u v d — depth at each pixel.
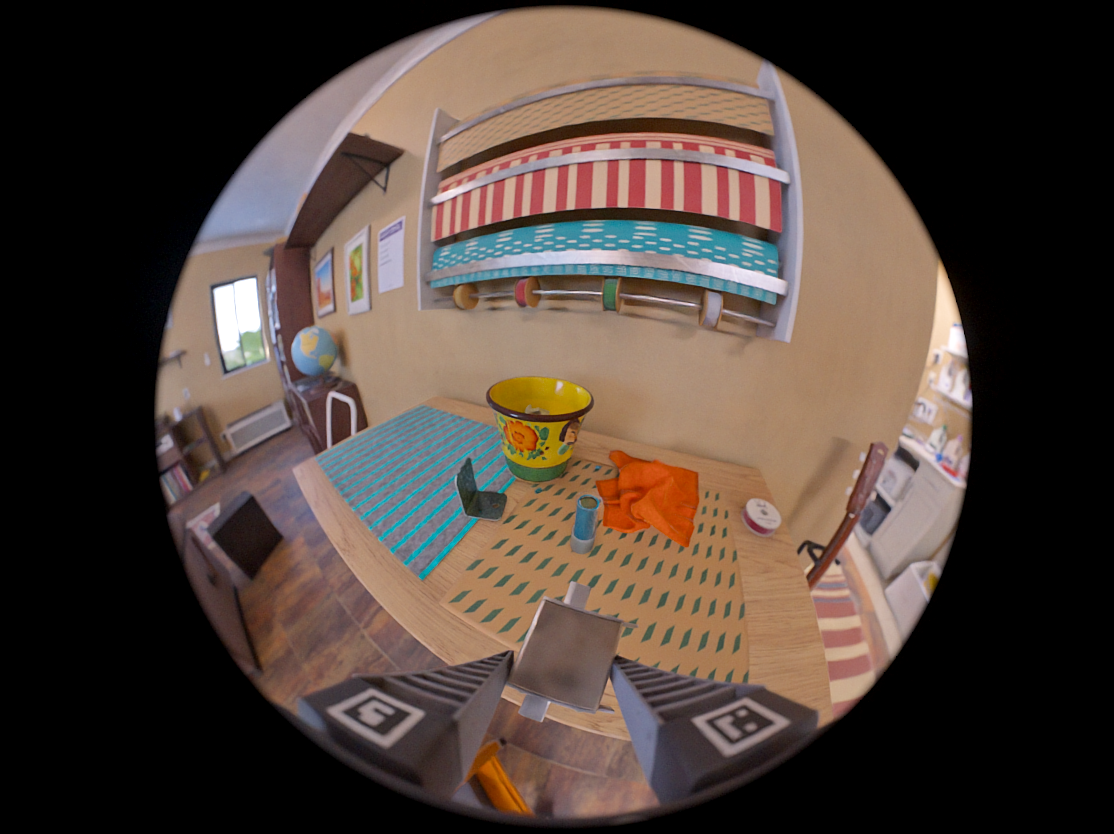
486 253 0.415
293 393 1.118
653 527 0.317
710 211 0.241
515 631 0.179
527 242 0.379
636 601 0.214
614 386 0.537
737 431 0.458
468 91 0.265
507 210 0.354
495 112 0.240
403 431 0.518
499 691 0.055
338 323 0.979
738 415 0.444
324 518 0.246
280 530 0.783
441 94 0.274
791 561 0.218
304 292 1.009
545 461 0.368
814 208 0.190
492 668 0.062
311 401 0.820
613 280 0.361
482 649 0.156
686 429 0.508
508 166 0.316
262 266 1.023
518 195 0.334
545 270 0.385
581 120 0.223
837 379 0.305
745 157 0.170
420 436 0.505
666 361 0.469
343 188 0.470
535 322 0.546
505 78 0.229
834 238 0.195
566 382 0.448
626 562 0.264
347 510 0.276
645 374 0.498
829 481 0.377
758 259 0.247
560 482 0.408
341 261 0.775
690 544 0.283
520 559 0.264
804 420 0.374
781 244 0.231
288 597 0.481
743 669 0.113
